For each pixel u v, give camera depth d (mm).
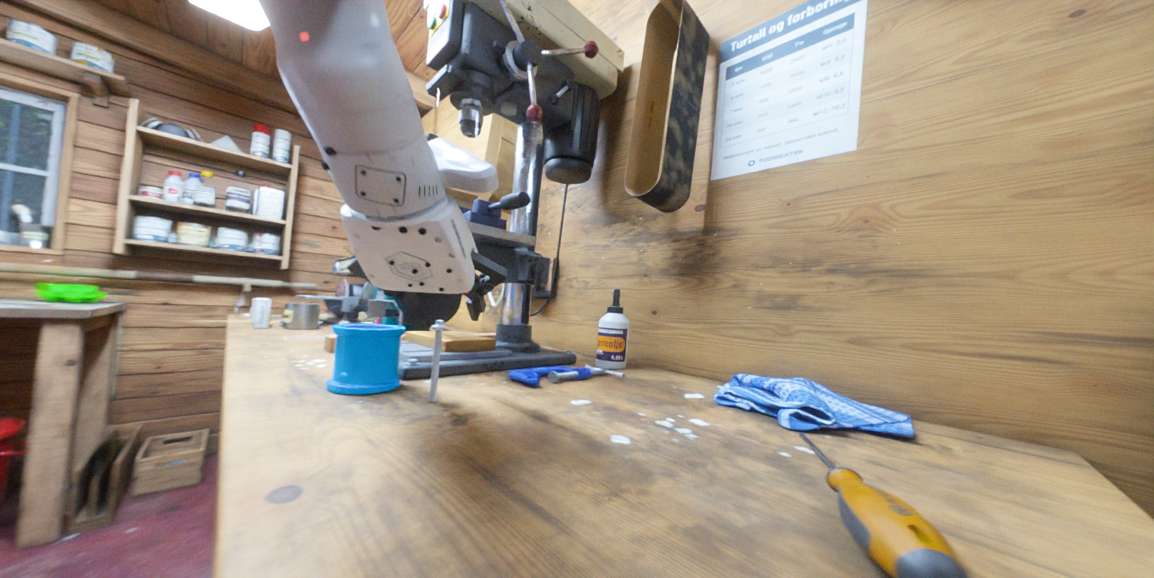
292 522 172
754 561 165
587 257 864
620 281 785
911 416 441
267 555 150
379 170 233
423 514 185
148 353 1620
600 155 858
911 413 441
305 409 333
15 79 1353
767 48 597
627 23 827
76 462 1461
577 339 868
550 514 192
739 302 600
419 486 212
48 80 1406
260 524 169
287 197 1836
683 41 596
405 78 218
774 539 183
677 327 678
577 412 379
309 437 271
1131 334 338
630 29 819
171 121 1634
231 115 1771
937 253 435
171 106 1632
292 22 197
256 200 1782
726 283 618
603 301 817
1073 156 369
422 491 206
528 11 606
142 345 1607
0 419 1183
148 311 1614
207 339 1750
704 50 648
